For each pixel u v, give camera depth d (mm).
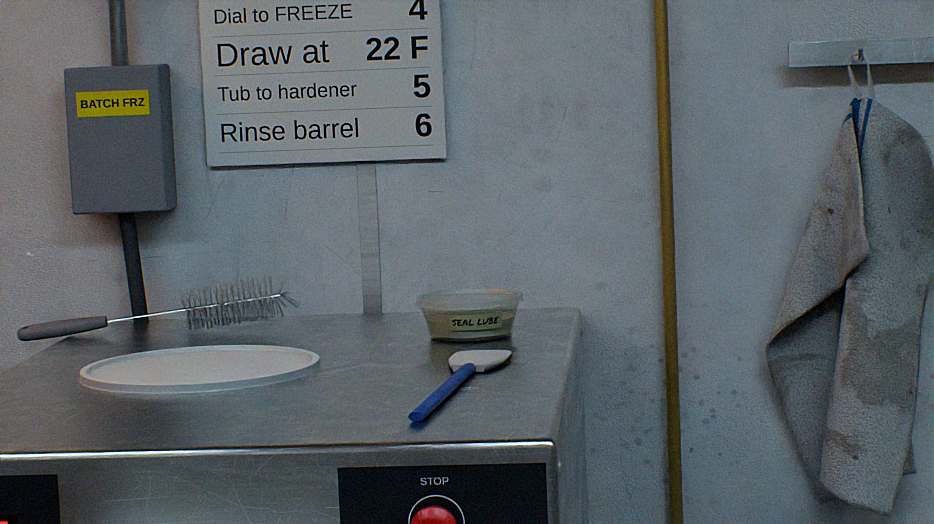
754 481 2561
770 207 2521
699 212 2528
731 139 2515
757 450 2556
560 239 2546
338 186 2560
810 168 2512
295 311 2582
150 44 2558
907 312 2450
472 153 2542
